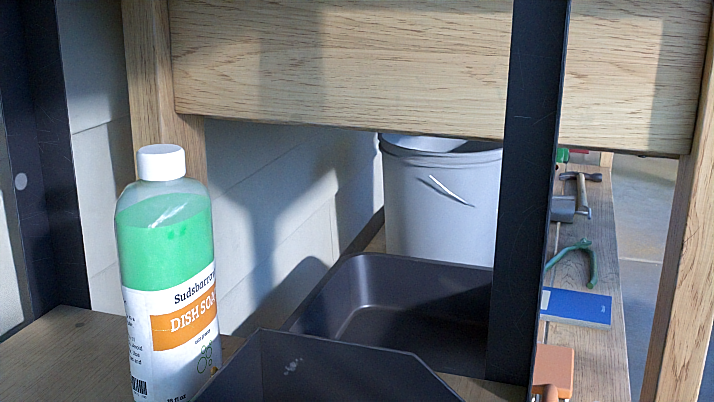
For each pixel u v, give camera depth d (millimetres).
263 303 1274
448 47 641
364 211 1846
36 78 615
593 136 626
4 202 657
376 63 665
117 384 557
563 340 1259
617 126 617
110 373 572
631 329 1757
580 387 1120
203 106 734
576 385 1125
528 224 522
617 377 1147
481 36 629
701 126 574
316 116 700
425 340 1249
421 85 659
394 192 1460
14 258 672
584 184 2058
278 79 700
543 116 495
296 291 1421
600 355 1211
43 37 600
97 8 756
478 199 1413
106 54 774
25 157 622
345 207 1697
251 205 1186
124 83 807
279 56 692
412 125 673
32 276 646
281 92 703
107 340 621
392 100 671
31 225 639
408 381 472
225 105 726
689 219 598
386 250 1567
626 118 613
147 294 453
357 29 661
